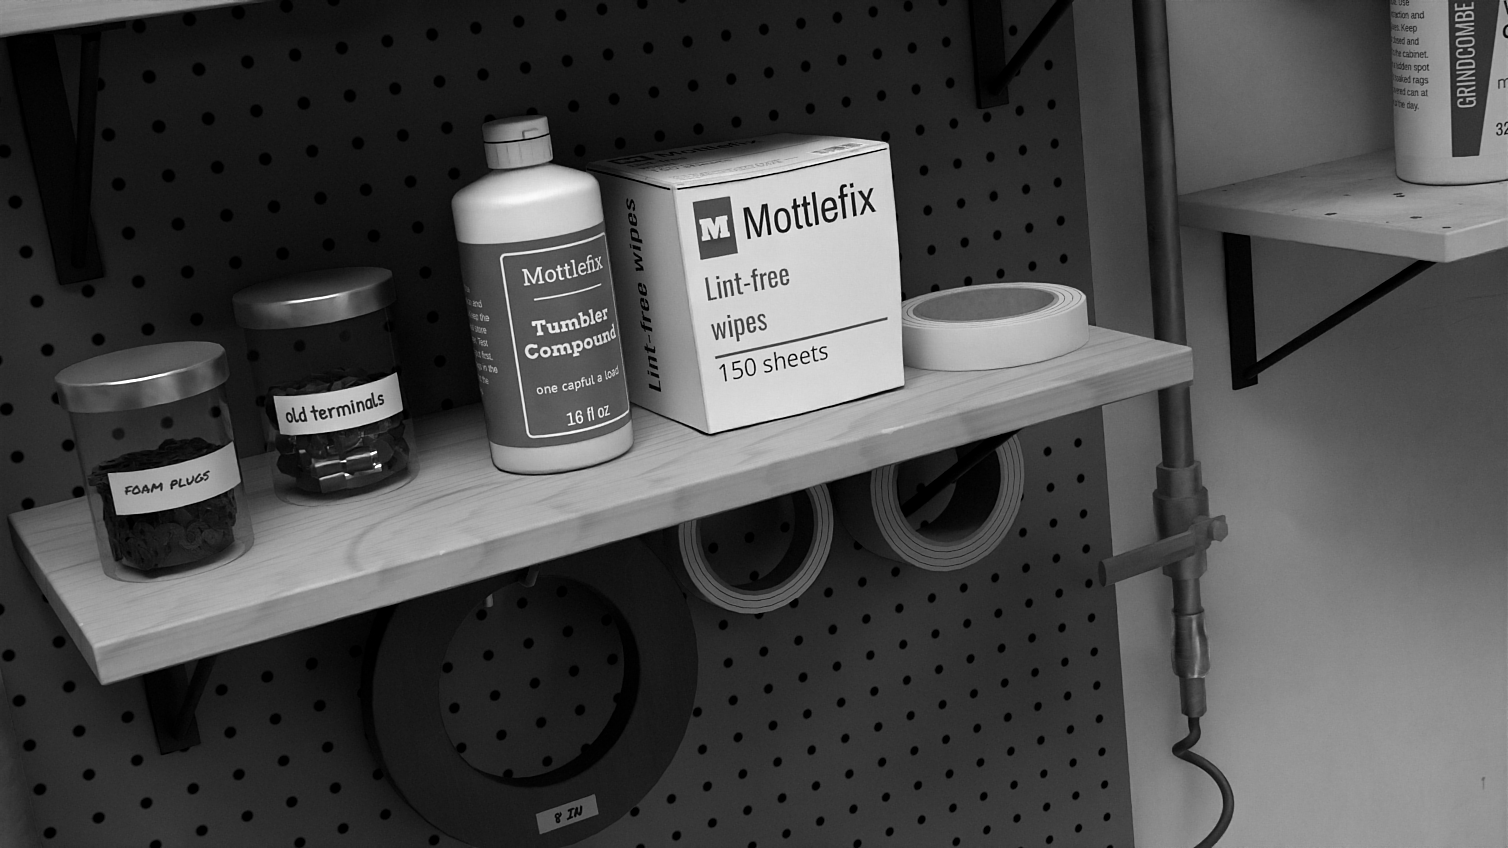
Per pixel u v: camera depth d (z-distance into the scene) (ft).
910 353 3.508
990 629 4.329
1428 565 5.109
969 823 4.398
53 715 3.387
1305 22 4.585
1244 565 4.798
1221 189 4.495
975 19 4.010
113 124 3.262
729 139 3.810
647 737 3.665
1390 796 5.197
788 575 3.854
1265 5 4.519
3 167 3.192
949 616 4.269
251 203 3.393
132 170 3.289
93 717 3.420
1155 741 4.761
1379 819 5.192
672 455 3.153
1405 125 4.256
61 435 3.310
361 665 3.640
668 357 3.302
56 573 2.932
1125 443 4.551
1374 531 4.992
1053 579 4.389
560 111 3.634
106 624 2.681
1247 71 4.528
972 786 4.384
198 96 3.319
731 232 3.173
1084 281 4.283
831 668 4.145
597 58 3.650
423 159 3.525
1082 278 4.279
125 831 3.483
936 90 4.015
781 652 4.078
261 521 3.068
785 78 3.845
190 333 3.383
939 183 4.059
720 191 3.152
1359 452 4.917
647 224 3.246
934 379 3.419
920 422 3.181
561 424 3.100
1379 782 5.167
